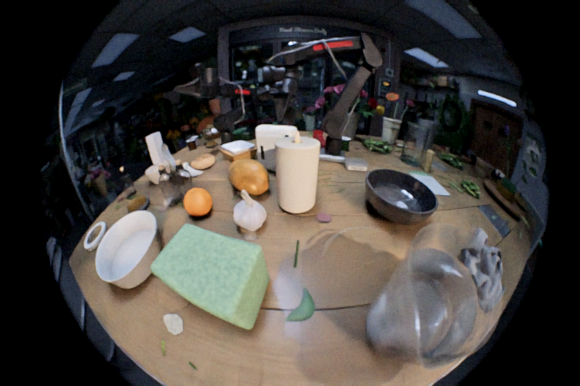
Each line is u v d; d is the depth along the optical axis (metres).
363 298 0.149
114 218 0.226
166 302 0.121
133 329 0.061
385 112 2.101
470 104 1.581
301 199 0.265
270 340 0.110
